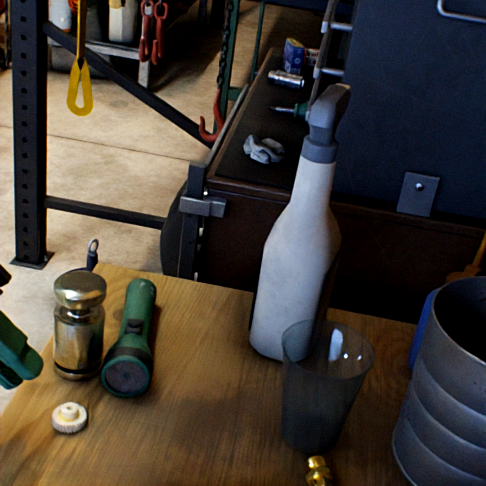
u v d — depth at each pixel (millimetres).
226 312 927
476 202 1045
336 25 1025
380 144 1026
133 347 772
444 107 990
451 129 1002
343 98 760
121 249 2647
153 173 3187
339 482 718
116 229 2758
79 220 2779
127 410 763
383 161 1037
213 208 1078
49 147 3272
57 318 762
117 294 930
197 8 5619
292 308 816
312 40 5276
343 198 1069
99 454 709
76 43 2150
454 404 662
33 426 728
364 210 1060
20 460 691
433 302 698
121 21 3820
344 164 1047
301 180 779
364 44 968
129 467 700
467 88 974
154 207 2936
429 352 686
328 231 800
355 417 797
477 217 1055
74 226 2738
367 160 1040
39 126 2271
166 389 796
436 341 673
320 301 827
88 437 725
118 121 3612
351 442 765
